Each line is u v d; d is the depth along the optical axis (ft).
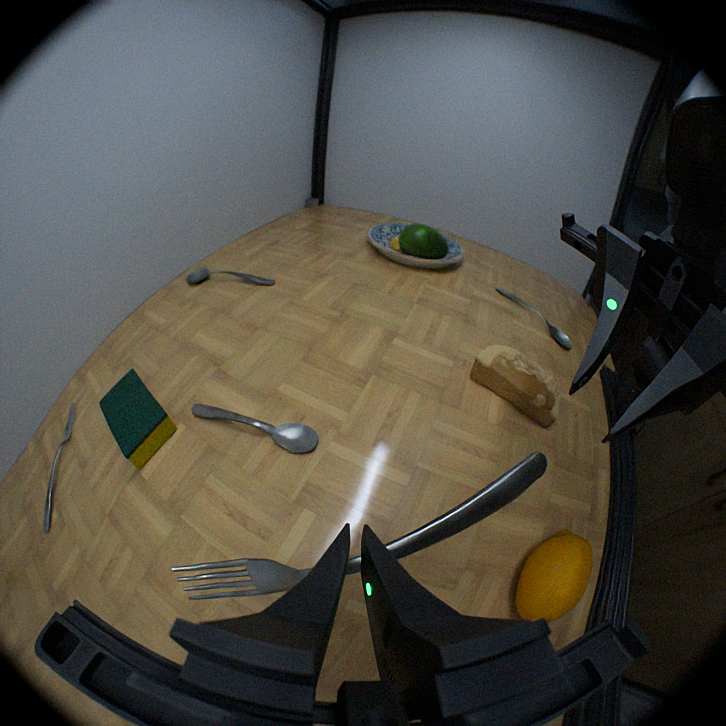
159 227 1.115
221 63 0.567
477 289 1.511
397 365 1.056
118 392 0.723
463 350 1.143
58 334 0.669
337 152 1.981
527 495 0.719
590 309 1.673
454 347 1.150
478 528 0.658
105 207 0.668
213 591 0.464
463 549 0.616
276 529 0.634
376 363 1.055
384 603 0.190
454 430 0.883
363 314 1.245
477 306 1.386
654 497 1.171
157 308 1.218
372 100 1.440
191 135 0.873
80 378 0.843
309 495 0.713
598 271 0.317
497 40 0.525
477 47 0.645
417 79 1.125
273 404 0.901
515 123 1.103
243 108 1.024
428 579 0.559
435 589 0.536
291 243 1.731
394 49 0.899
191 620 0.367
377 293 1.367
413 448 0.834
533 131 1.070
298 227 1.950
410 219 2.230
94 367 0.904
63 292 0.631
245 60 0.660
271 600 0.487
